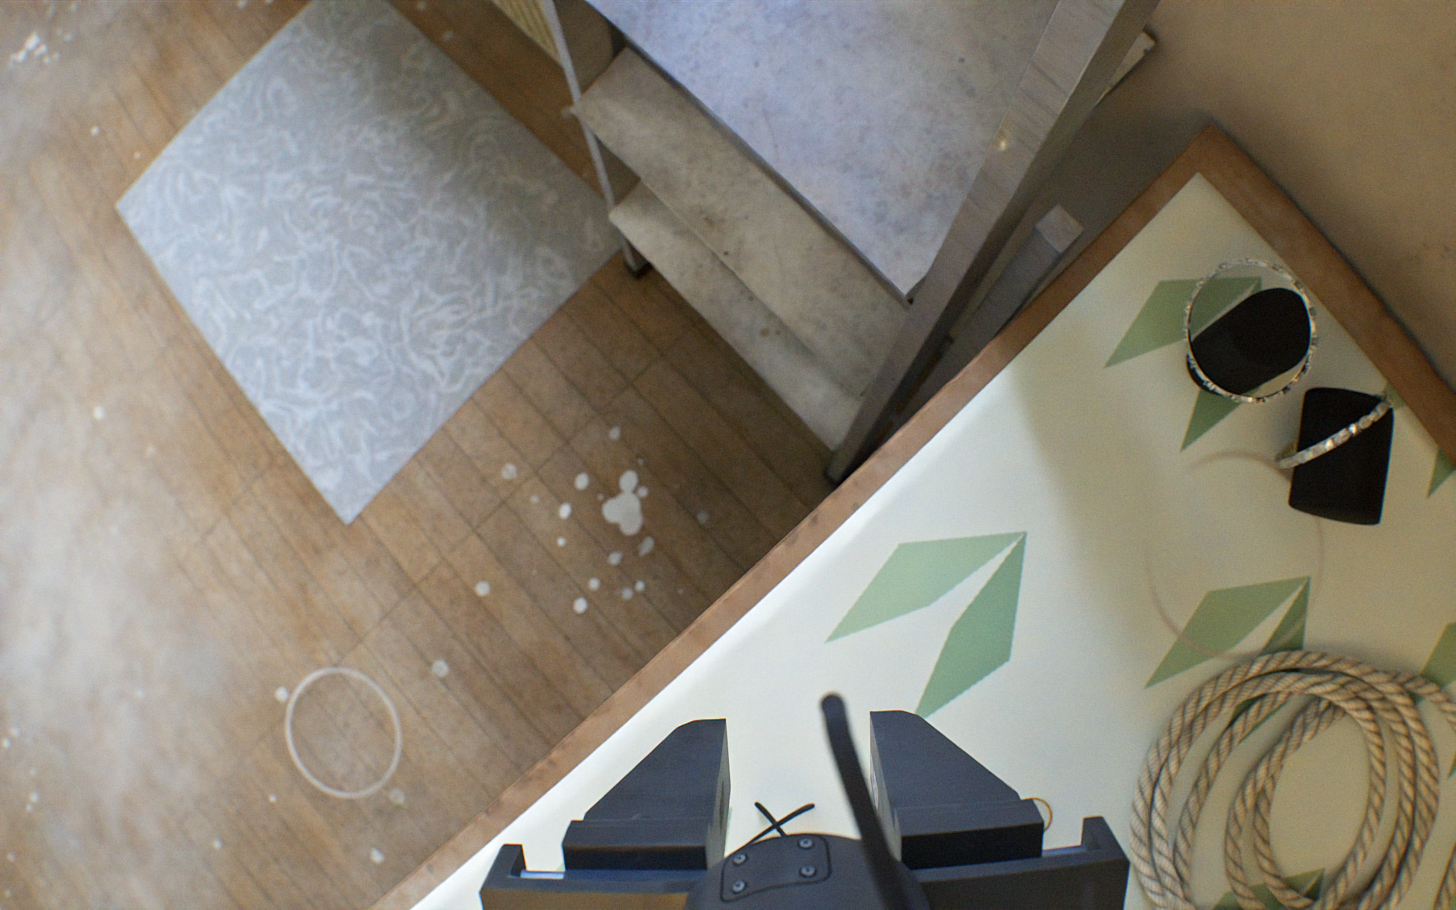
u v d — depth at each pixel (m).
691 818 0.216
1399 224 0.432
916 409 0.917
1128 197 0.659
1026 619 0.450
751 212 0.801
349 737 1.248
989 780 0.236
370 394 1.320
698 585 1.256
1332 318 0.463
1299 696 0.435
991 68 0.519
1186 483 0.455
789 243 0.794
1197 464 0.457
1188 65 0.493
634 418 1.293
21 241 1.410
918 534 0.460
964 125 0.526
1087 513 0.456
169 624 1.287
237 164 1.395
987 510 0.459
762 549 1.258
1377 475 0.393
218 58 1.433
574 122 1.366
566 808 0.448
